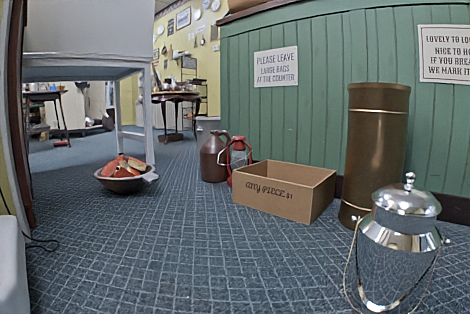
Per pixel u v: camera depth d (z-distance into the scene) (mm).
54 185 1124
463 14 523
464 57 560
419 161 742
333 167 997
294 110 1087
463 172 626
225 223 801
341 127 945
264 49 1140
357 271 410
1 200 497
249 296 457
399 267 331
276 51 1092
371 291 370
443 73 627
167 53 5044
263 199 884
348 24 836
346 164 748
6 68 499
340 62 896
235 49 1269
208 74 4201
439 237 334
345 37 858
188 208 922
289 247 645
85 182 1206
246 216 855
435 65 641
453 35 569
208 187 1178
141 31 1339
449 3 546
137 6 1277
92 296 412
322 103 986
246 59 1229
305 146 1078
